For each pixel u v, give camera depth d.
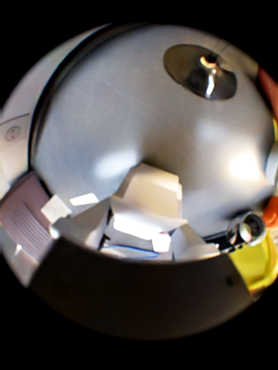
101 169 0.117
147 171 0.076
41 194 0.167
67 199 0.194
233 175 0.086
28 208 0.109
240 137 0.061
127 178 0.076
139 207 0.054
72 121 0.083
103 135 0.091
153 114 0.073
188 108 0.063
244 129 0.054
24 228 0.073
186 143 0.082
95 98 0.066
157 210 0.056
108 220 0.065
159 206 0.058
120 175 0.117
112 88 0.060
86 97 0.065
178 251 0.055
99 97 0.066
